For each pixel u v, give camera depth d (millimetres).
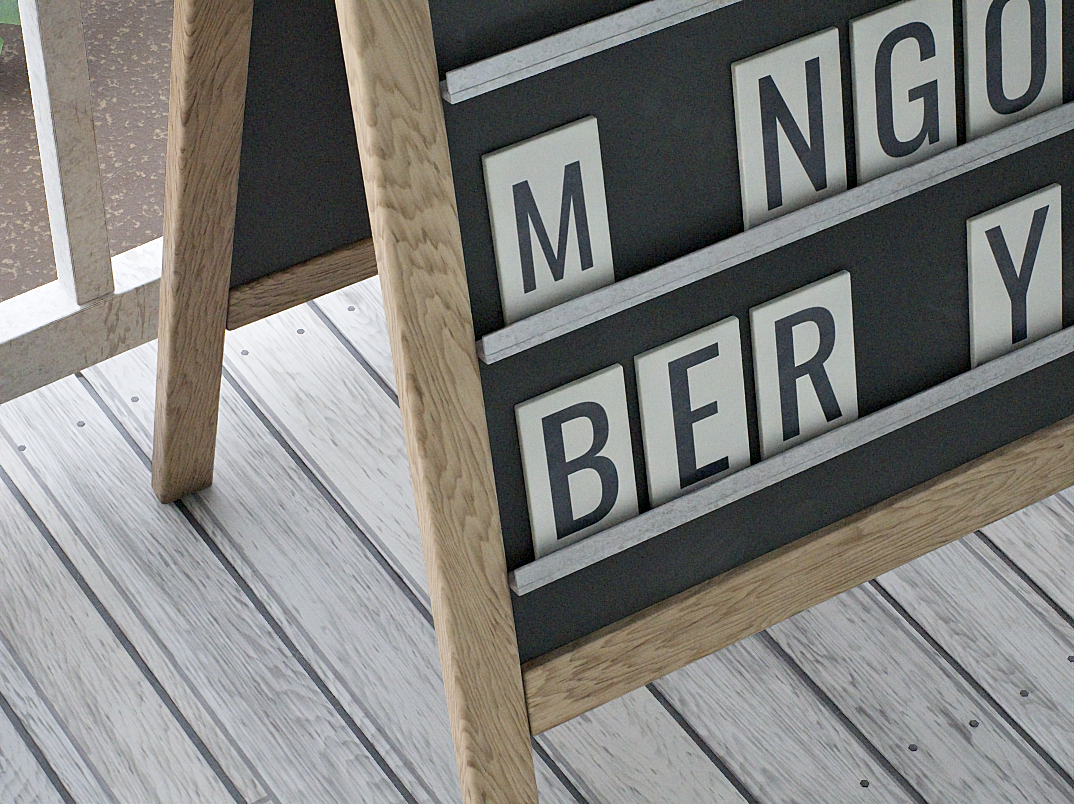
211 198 1741
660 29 1444
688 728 1910
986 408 1733
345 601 1983
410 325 1454
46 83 1837
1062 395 1765
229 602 1980
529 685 1618
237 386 2140
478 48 1411
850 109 1562
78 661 1939
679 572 1655
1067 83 1643
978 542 2037
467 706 1599
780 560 1682
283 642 1957
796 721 1913
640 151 1496
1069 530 2047
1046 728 1914
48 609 1972
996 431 1748
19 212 2285
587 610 1629
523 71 1410
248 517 2040
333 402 2127
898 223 1622
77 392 2129
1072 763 1892
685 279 1530
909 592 2000
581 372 1544
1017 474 1761
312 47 1671
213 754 1883
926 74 1572
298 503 2051
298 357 2162
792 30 1514
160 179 2318
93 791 1859
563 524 1579
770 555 1685
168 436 1965
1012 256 1675
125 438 2098
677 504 1604
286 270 1866
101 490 2056
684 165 1517
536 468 1550
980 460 1746
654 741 1898
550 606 1612
